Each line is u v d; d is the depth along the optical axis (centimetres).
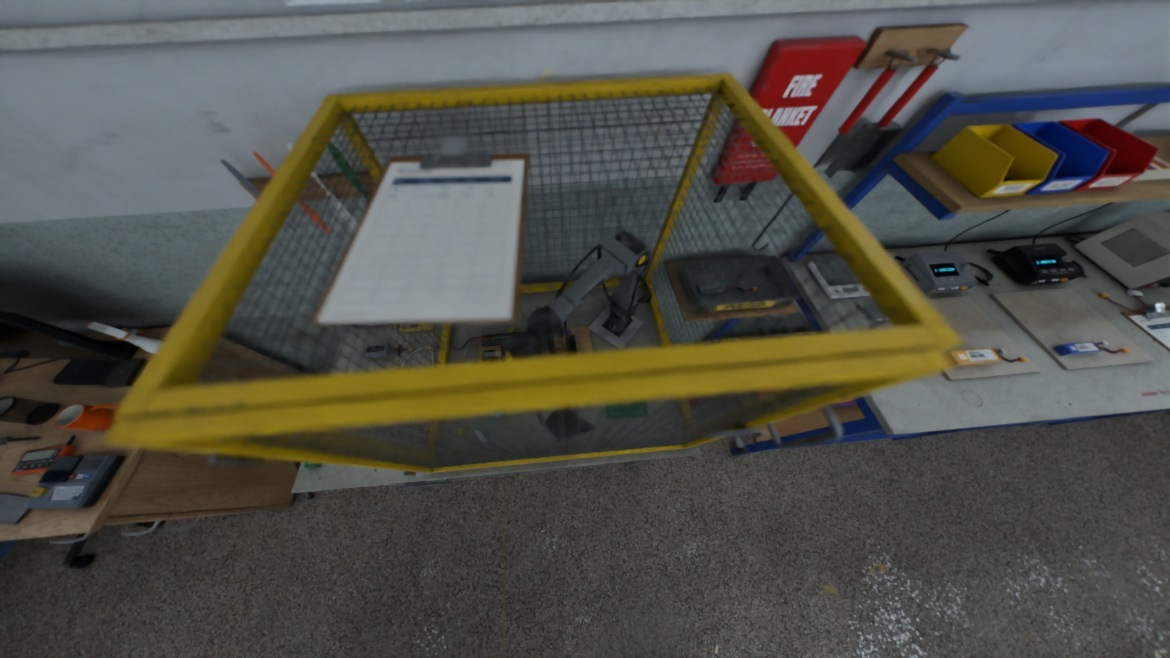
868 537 142.3
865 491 151.9
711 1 50.6
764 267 110.7
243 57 52.8
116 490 91.4
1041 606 129.2
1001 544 140.3
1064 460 157.9
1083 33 60.5
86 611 132.4
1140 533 141.7
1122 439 162.8
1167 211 106.7
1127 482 152.4
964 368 89.1
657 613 129.7
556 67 57.9
